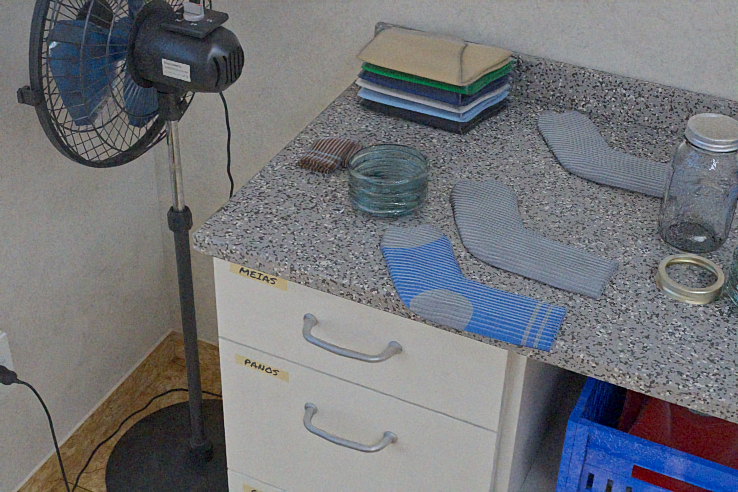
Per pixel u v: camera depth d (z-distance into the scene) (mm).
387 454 1614
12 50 1842
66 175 2071
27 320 2083
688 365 1314
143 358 2512
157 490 2268
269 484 1781
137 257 2381
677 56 1723
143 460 2334
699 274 1460
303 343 1567
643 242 1516
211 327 2541
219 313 1611
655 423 1607
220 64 1717
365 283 1425
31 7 1857
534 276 1436
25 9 1844
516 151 1702
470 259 1473
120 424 2447
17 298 2036
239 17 2047
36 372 2155
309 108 2088
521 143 1722
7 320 2027
